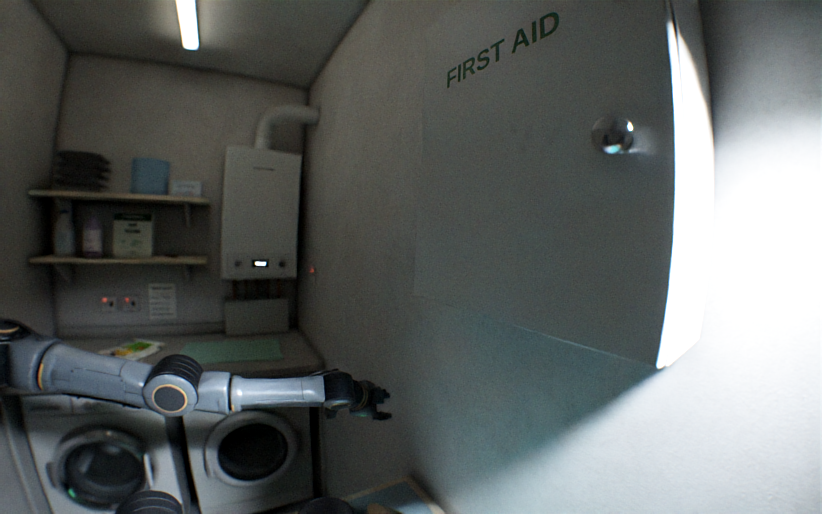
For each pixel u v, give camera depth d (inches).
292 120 62.29
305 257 70.02
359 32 45.60
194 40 47.52
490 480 21.42
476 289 15.10
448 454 25.85
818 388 7.26
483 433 22.36
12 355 13.09
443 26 17.17
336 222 51.33
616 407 14.19
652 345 8.31
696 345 11.27
